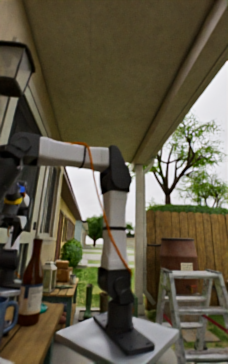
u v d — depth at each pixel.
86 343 0.383
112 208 0.487
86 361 1.484
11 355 0.352
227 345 1.802
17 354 0.357
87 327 0.458
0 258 0.789
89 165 0.499
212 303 2.841
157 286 2.826
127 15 1.231
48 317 0.548
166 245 2.544
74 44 1.441
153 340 0.406
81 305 2.853
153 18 1.242
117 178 0.491
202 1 1.130
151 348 0.364
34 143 0.432
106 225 0.470
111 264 0.442
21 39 1.210
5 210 0.722
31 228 1.663
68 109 2.192
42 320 0.524
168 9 1.185
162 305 1.529
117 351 0.358
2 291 0.722
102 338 0.407
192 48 1.393
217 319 2.372
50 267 1.908
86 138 2.805
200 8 1.168
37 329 0.468
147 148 2.654
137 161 3.089
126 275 0.450
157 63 1.572
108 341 0.395
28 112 1.425
